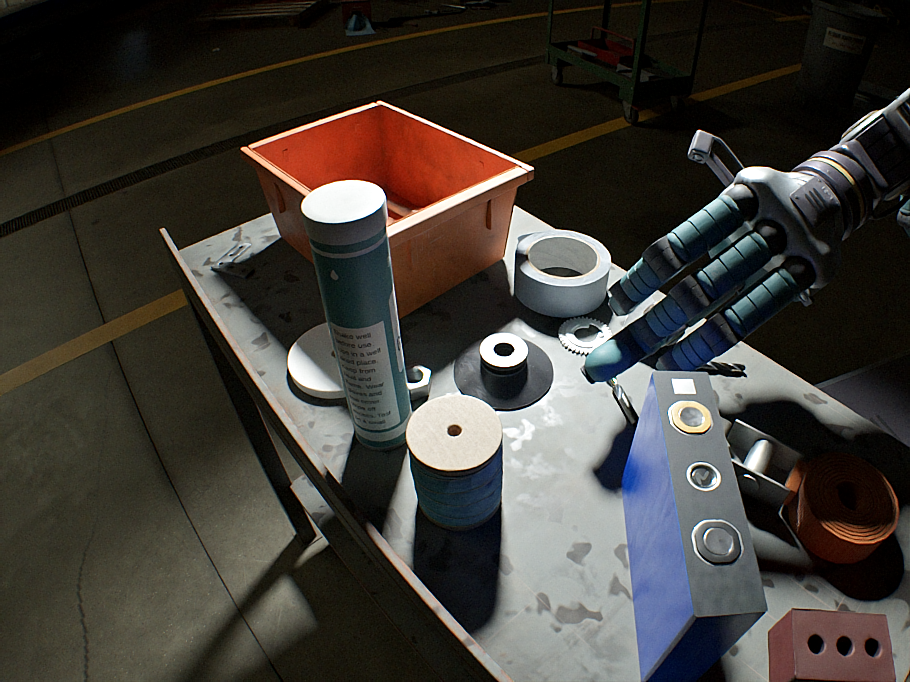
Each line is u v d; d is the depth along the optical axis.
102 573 0.988
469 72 3.585
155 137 2.645
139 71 3.533
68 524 1.054
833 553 0.421
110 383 1.394
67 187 2.212
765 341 1.771
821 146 3.134
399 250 0.558
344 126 0.734
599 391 0.564
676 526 0.308
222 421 1.354
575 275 0.708
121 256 1.845
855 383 1.251
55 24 4.296
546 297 0.628
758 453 0.478
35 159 2.426
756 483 0.457
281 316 0.608
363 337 0.403
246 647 0.938
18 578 0.927
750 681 0.352
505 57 3.894
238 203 2.172
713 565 0.285
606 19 3.499
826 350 1.758
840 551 0.417
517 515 0.451
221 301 0.617
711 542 0.294
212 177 2.330
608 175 2.559
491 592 0.397
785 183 0.447
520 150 2.693
